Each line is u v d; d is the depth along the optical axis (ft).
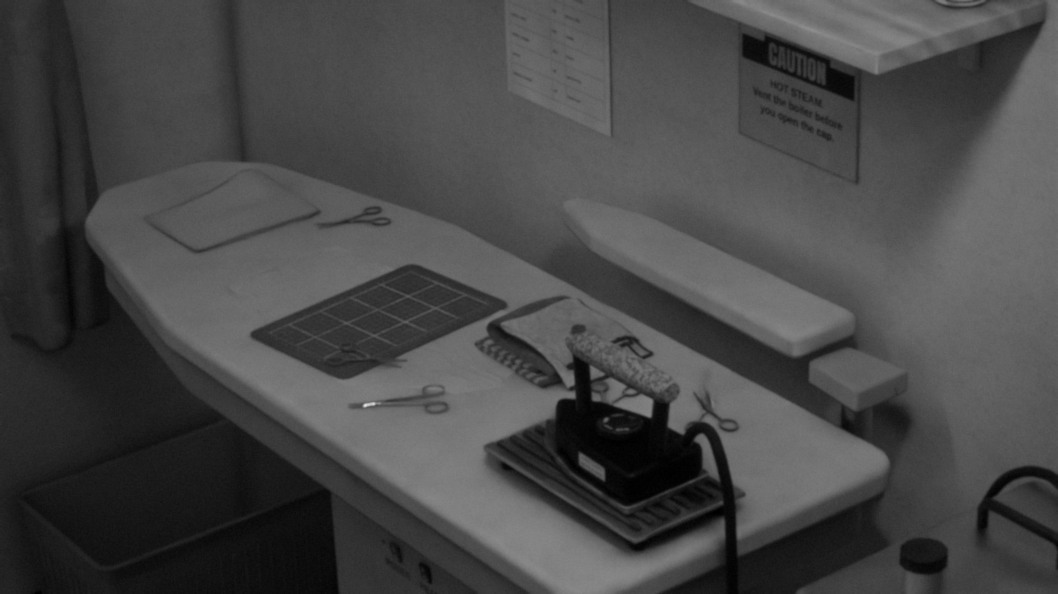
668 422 9.544
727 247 10.320
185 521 13.832
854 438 9.387
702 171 10.308
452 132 11.718
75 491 13.348
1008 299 9.085
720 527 8.859
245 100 13.221
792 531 8.996
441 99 11.713
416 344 10.161
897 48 8.141
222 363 10.119
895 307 9.595
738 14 8.586
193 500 13.824
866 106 9.402
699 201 10.381
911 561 8.136
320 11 12.356
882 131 9.371
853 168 9.549
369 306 10.479
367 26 12.048
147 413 13.606
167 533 13.782
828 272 9.854
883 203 9.481
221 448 13.838
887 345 9.695
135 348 13.421
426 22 11.628
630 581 8.592
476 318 10.350
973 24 8.324
